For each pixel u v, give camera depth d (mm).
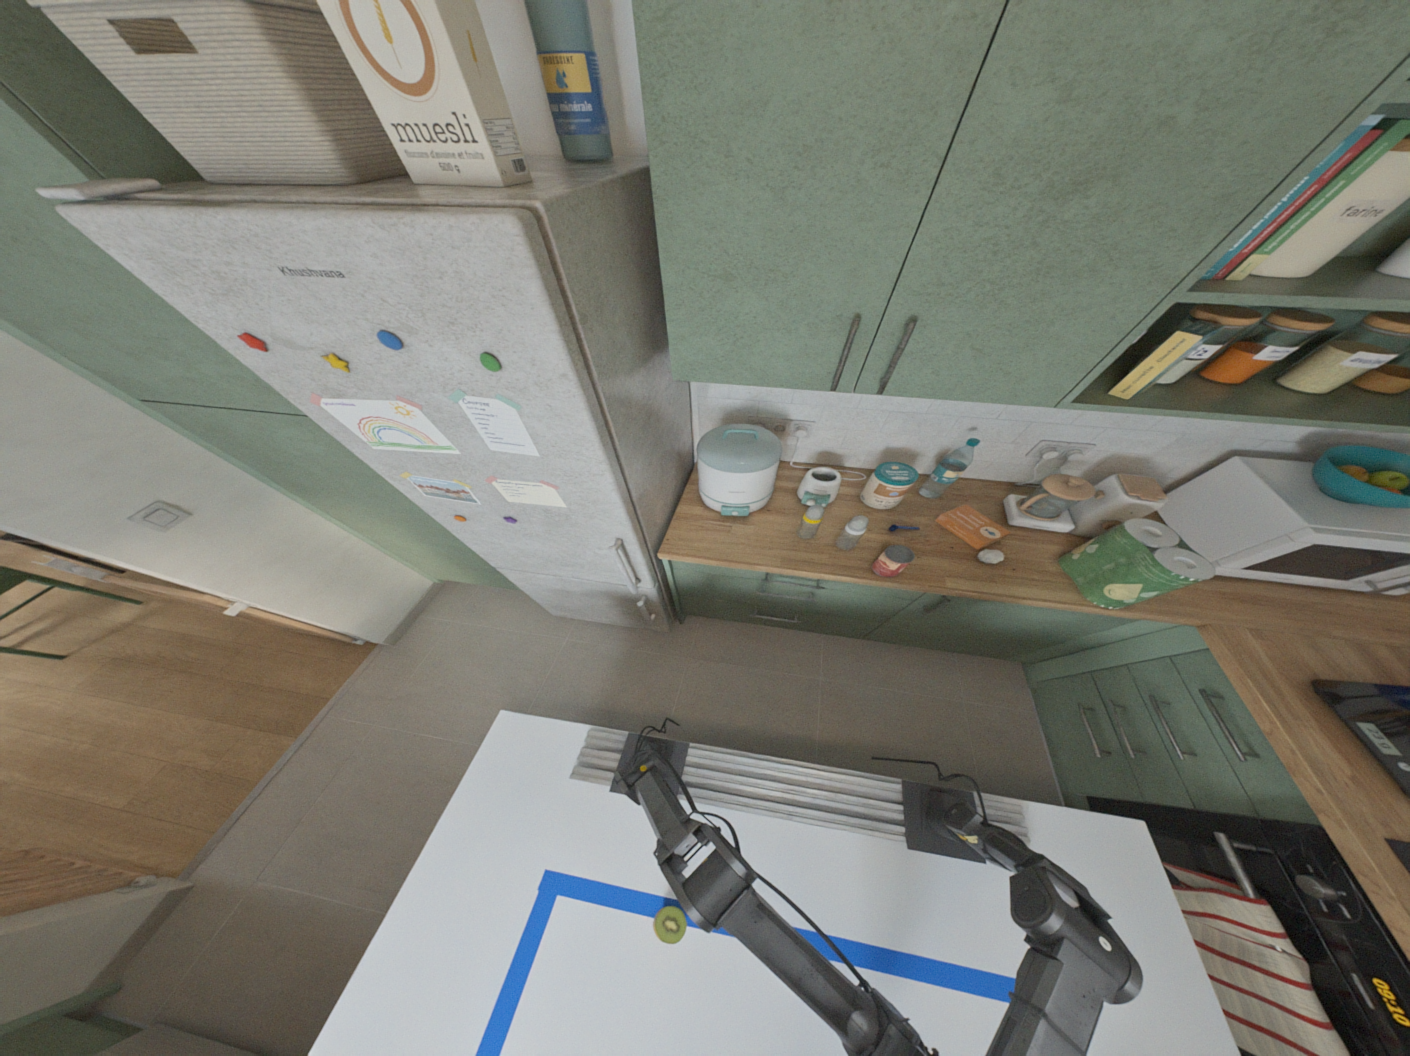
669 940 665
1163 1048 608
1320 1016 696
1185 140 472
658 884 740
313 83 465
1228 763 965
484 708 1707
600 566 1246
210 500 1178
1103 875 742
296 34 441
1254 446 1124
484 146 467
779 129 519
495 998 648
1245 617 1039
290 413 913
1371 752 807
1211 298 614
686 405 1259
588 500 888
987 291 647
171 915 1282
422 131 471
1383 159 530
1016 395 804
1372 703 867
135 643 1929
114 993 1162
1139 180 507
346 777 1538
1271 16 392
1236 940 816
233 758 1587
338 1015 638
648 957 677
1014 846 549
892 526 1257
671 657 1854
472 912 717
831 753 1577
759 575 1307
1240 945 806
